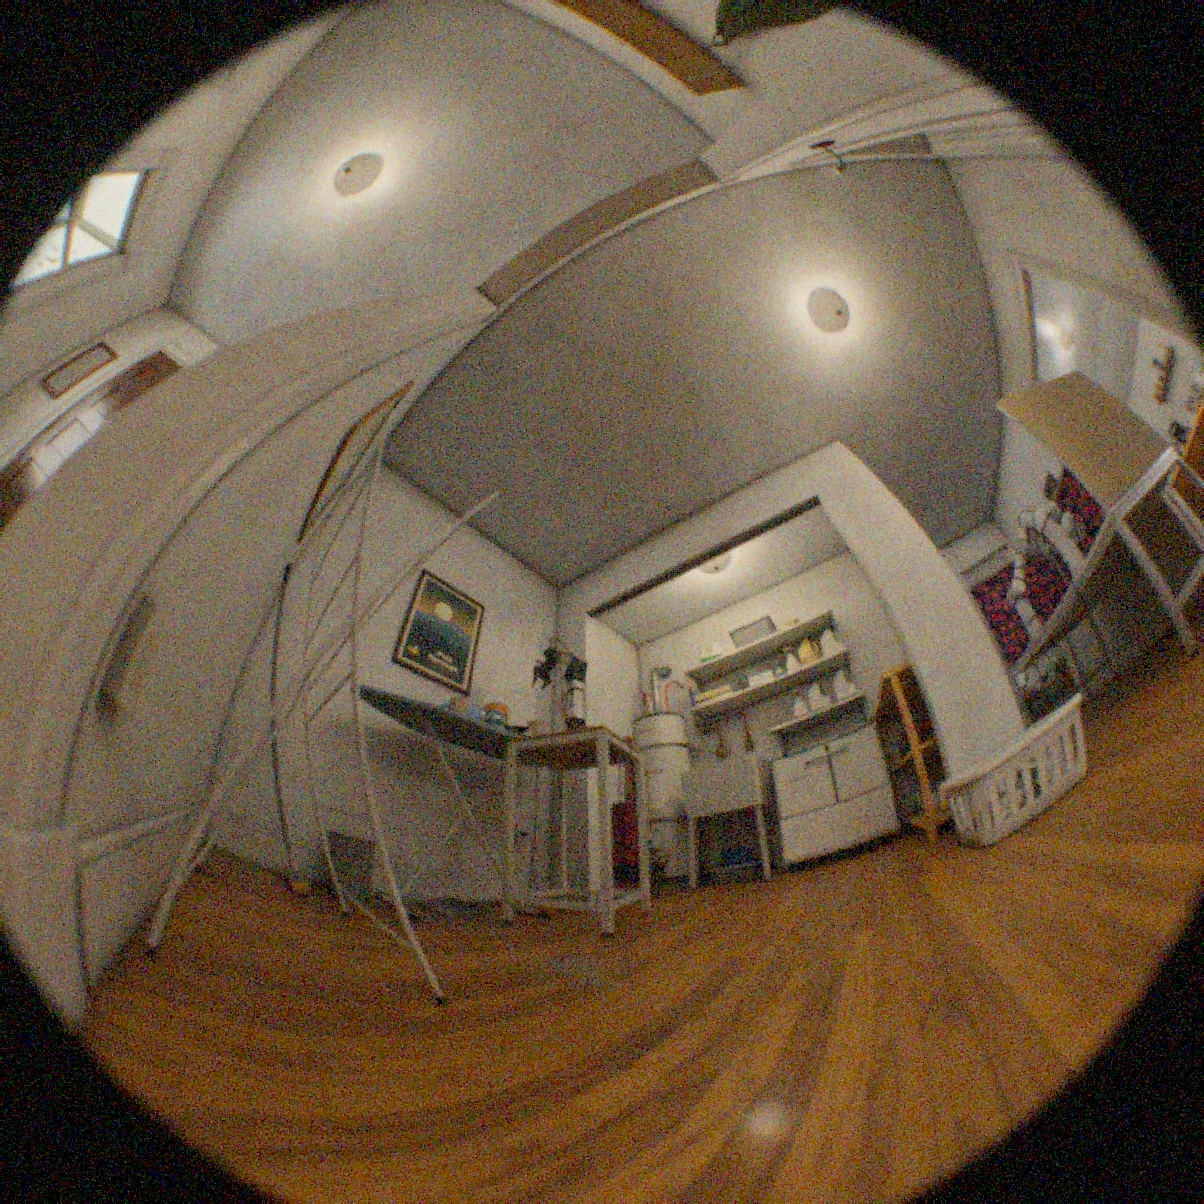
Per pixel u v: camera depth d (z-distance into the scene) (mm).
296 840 826
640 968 524
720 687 3017
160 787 203
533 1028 245
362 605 548
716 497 2361
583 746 1494
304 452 520
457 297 759
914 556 1251
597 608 2711
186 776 361
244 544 454
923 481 1961
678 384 1705
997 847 297
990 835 356
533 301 1283
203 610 350
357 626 525
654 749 2618
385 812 1233
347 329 342
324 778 1078
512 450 2056
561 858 1445
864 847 1439
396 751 1430
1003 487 1573
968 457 1606
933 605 1103
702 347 1498
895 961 188
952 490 1941
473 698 1950
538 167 557
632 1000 353
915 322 926
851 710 2135
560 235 766
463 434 1928
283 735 1001
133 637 117
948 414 1382
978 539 2151
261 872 571
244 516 384
